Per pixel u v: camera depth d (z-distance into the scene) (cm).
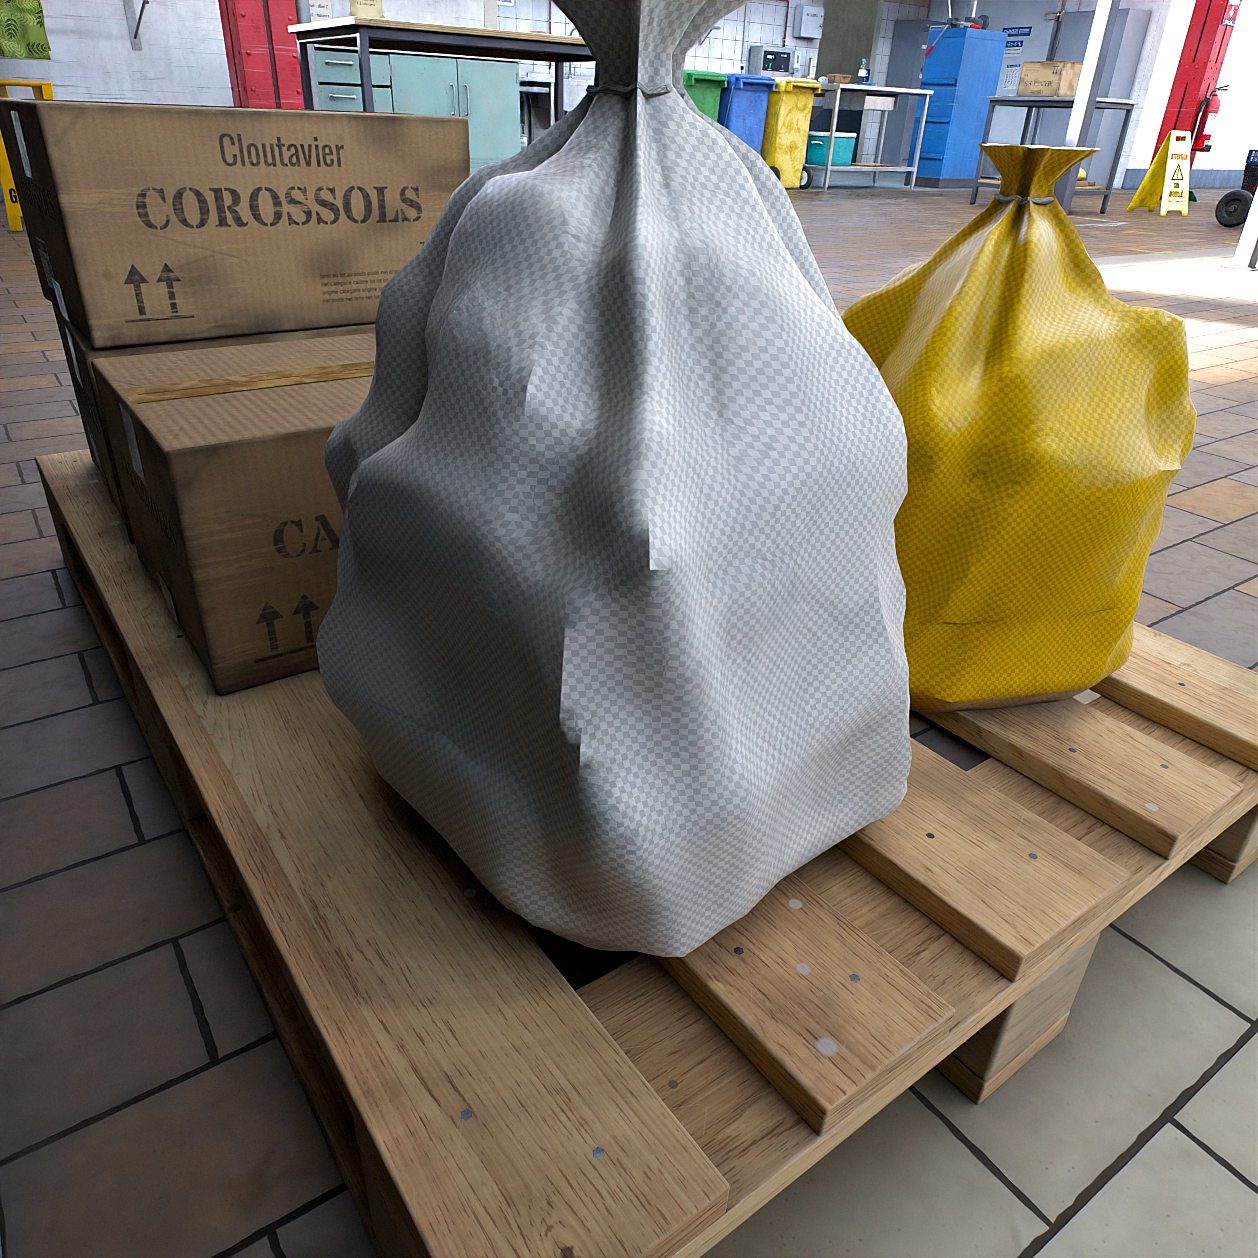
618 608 38.3
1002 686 70.1
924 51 1226.5
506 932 52.2
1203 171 1195.2
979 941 54.2
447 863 56.8
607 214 42.0
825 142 876.2
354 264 95.7
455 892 54.7
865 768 53.8
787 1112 45.7
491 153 605.6
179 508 64.0
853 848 61.1
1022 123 1182.2
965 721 73.4
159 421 67.2
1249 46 1140.0
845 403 44.6
